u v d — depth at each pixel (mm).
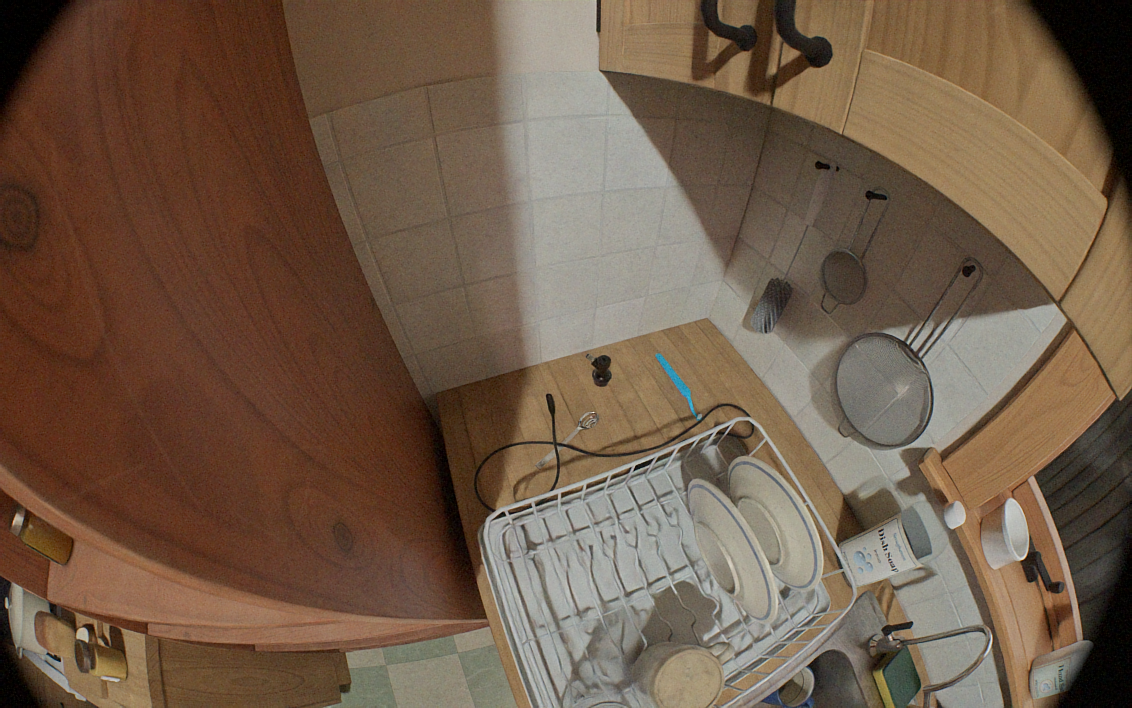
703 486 330
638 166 421
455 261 447
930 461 265
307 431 185
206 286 108
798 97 128
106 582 128
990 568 148
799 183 401
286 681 575
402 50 234
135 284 63
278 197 187
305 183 240
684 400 602
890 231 286
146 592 145
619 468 409
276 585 105
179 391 84
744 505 358
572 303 579
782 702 310
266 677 515
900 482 336
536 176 393
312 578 134
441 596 329
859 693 235
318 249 261
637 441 554
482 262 463
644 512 474
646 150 404
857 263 355
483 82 286
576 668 338
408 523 323
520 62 283
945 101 51
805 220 394
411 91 268
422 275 444
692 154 424
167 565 54
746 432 552
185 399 87
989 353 183
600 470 524
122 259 55
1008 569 130
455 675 932
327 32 188
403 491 344
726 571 299
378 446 312
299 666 668
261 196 162
